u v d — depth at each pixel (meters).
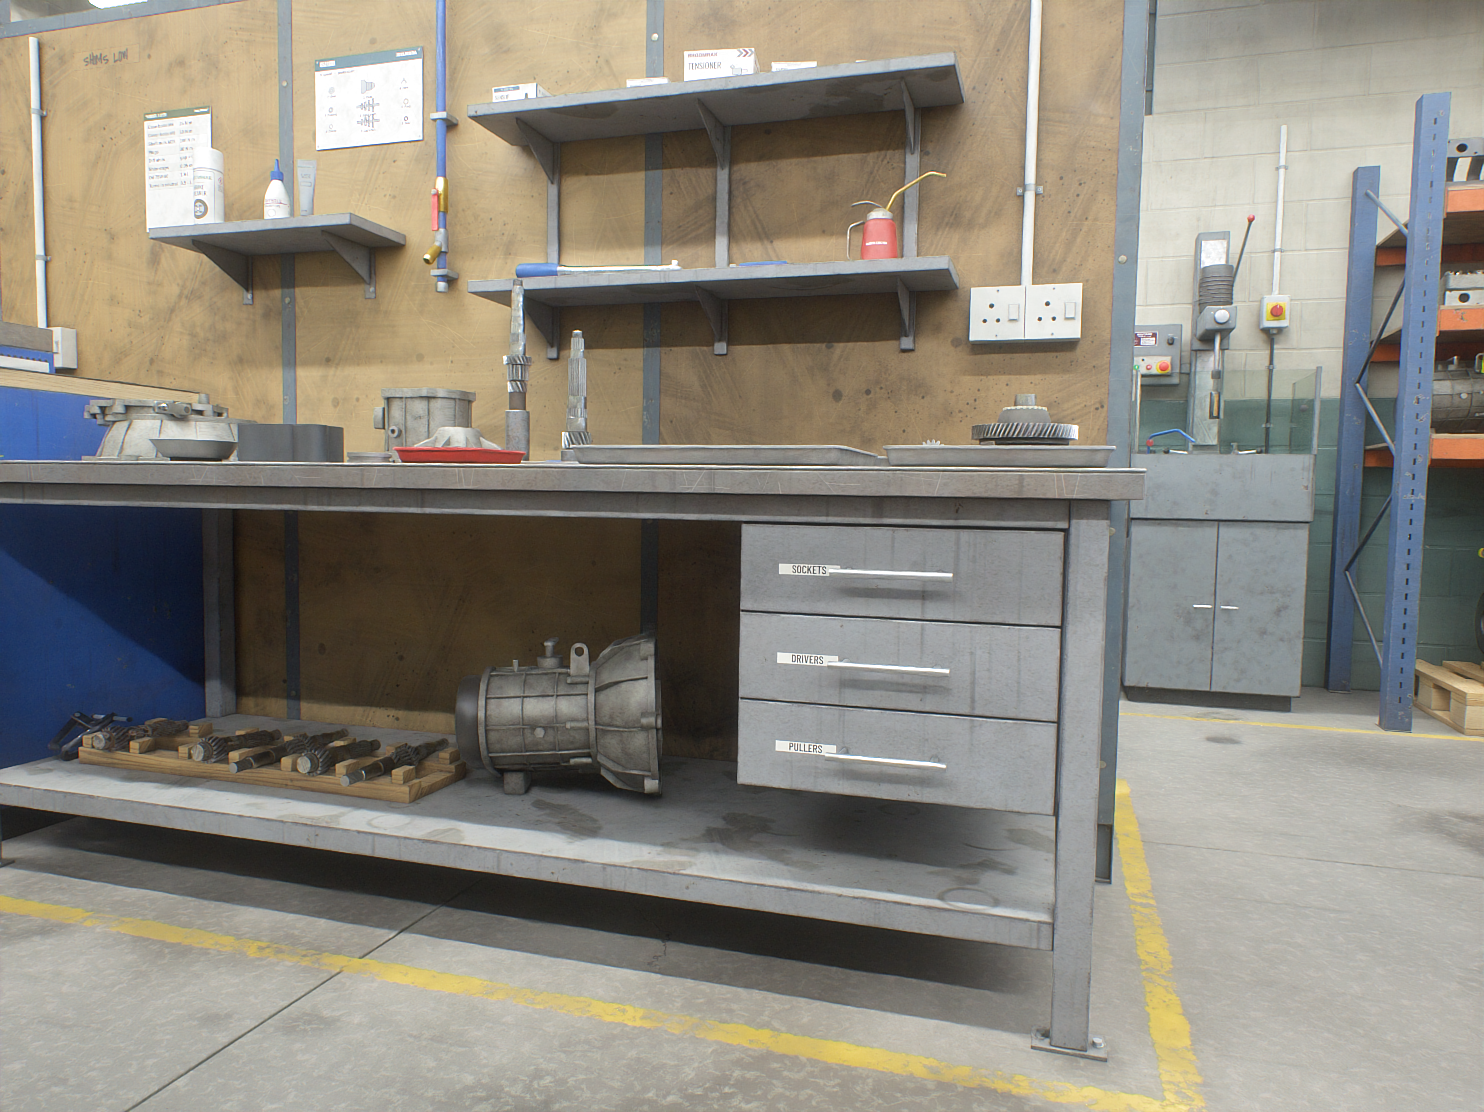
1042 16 1.973
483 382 2.379
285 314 2.528
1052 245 1.992
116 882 1.956
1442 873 2.126
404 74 2.387
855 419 2.127
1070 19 1.958
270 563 2.589
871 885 1.527
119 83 2.639
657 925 1.801
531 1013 1.489
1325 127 4.152
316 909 1.846
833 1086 1.317
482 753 1.840
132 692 2.453
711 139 2.090
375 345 2.459
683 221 2.212
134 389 2.430
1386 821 2.468
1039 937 1.411
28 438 2.183
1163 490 3.791
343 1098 1.273
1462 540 4.097
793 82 1.924
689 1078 1.330
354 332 2.474
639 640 1.878
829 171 2.112
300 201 2.340
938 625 1.422
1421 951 1.747
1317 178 4.171
